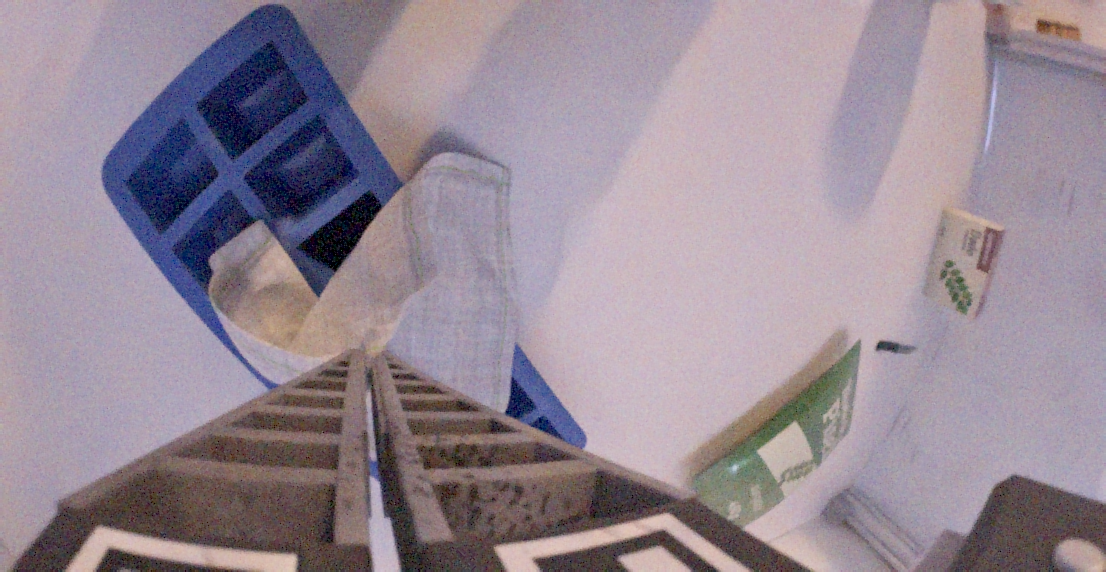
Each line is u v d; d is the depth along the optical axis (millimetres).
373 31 150
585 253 231
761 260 286
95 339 139
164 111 104
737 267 279
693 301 275
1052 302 326
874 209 324
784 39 222
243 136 139
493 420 70
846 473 575
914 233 375
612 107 204
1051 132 302
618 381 278
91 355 139
